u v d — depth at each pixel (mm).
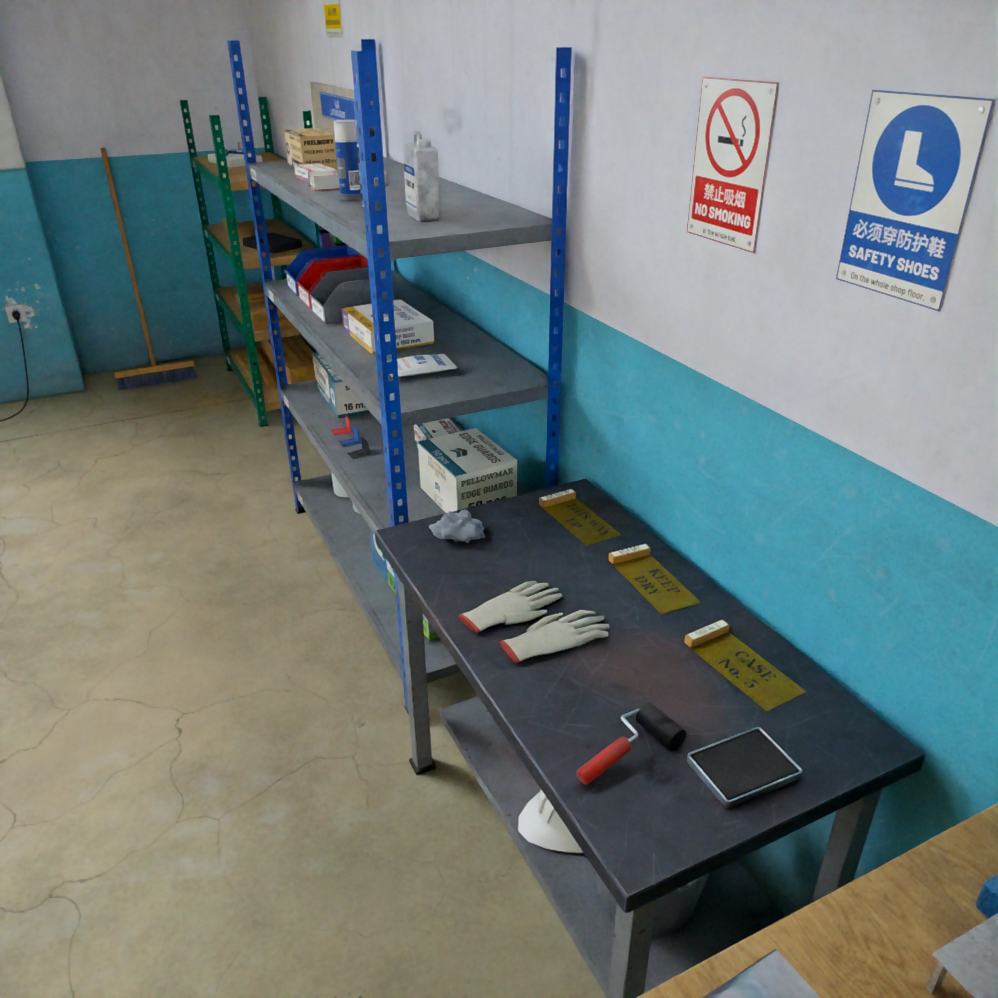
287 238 4254
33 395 4753
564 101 1946
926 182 1193
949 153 1153
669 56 1622
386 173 2514
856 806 1466
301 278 2948
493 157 2375
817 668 1592
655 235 1787
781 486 1609
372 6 2942
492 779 2139
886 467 1374
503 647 1633
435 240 1936
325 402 3227
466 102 2451
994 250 1130
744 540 1747
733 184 1540
